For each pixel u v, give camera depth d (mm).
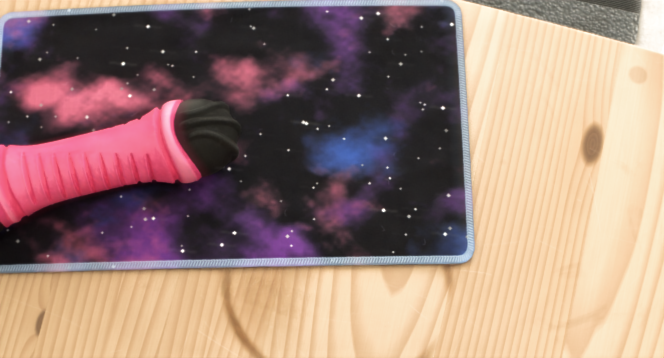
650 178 615
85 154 572
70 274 608
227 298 606
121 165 575
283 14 626
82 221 610
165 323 604
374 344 603
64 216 610
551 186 615
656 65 625
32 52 623
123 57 623
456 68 622
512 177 615
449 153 615
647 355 602
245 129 617
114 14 626
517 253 610
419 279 608
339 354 602
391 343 603
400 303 606
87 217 610
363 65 622
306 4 627
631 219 612
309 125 617
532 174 616
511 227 612
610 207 613
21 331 604
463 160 614
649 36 1405
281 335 603
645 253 610
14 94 620
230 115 588
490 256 609
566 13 1403
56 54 623
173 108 576
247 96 619
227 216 610
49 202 583
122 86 620
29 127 617
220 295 606
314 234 609
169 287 607
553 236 611
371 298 606
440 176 613
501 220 612
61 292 607
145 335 603
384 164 614
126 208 611
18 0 630
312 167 614
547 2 1405
